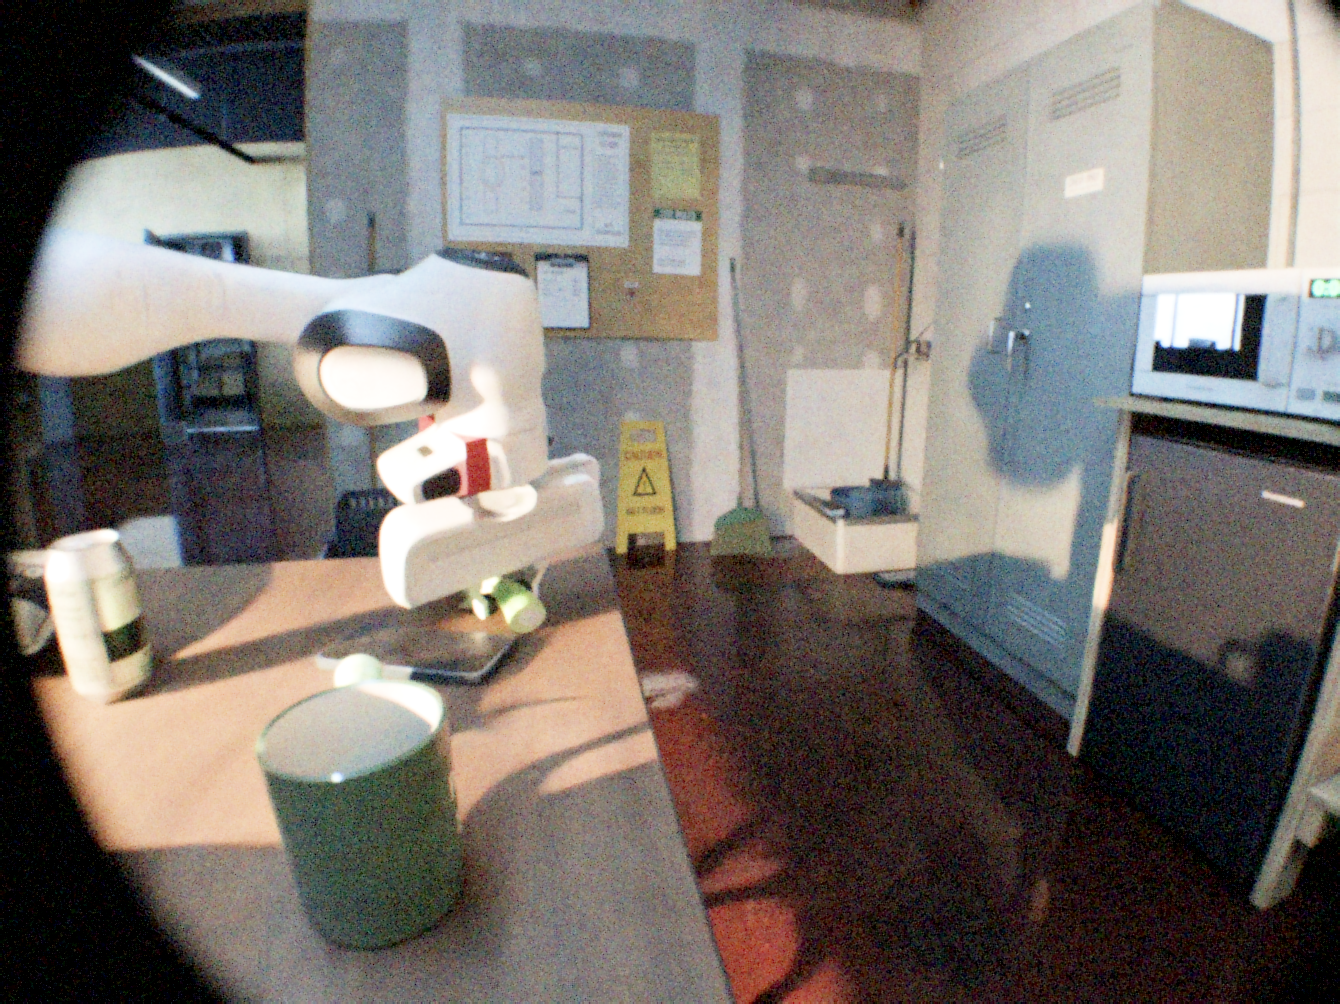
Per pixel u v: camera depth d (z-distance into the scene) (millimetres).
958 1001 937
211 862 292
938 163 2985
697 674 1965
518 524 573
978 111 1953
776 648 2141
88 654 398
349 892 248
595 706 470
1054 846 1269
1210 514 1171
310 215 2488
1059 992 938
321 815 238
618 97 2728
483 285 451
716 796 1433
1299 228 1436
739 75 2844
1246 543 1098
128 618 424
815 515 3023
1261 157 1457
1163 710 1278
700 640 2187
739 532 3062
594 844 336
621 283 2883
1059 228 1663
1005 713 1772
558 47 2617
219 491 4018
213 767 367
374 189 2542
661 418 3076
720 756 1577
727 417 3164
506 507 557
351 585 676
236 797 344
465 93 2559
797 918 1108
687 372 3065
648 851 333
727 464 3215
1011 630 1934
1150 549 1312
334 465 2721
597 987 253
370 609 619
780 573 2826
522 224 2718
